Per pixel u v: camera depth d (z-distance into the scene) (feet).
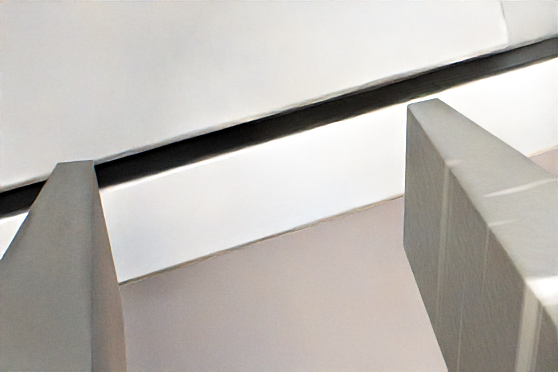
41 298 0.200
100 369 0.203
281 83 0.723
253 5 0.712
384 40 0.741
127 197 0.686
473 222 0.219
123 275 0.691
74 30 0.680
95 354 0.198
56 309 0.199
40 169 0.683
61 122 0.684
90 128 0.689
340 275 1.810
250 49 0.714
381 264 1.829
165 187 0.693
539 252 0.208
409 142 0.240
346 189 0.729
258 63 0.717
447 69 0.791
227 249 0.709
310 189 0.721
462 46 0.759
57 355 0.192
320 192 0.724
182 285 1.732
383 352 1.847
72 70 0.682
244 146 0.706
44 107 0.680
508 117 0.759
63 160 0.686
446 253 0.236
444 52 0.755
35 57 0.675
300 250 1.784
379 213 1.818
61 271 0.205
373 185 0.734
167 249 0.697
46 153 0.683
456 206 0.225
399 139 0.736
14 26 0.669
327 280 1.804
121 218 0.686
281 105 0.725
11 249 0.208
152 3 0.693
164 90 0.701
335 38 0.731
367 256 1.821
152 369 1.739
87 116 0.688
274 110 0.724
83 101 0.686
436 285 0.247
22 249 0.208
